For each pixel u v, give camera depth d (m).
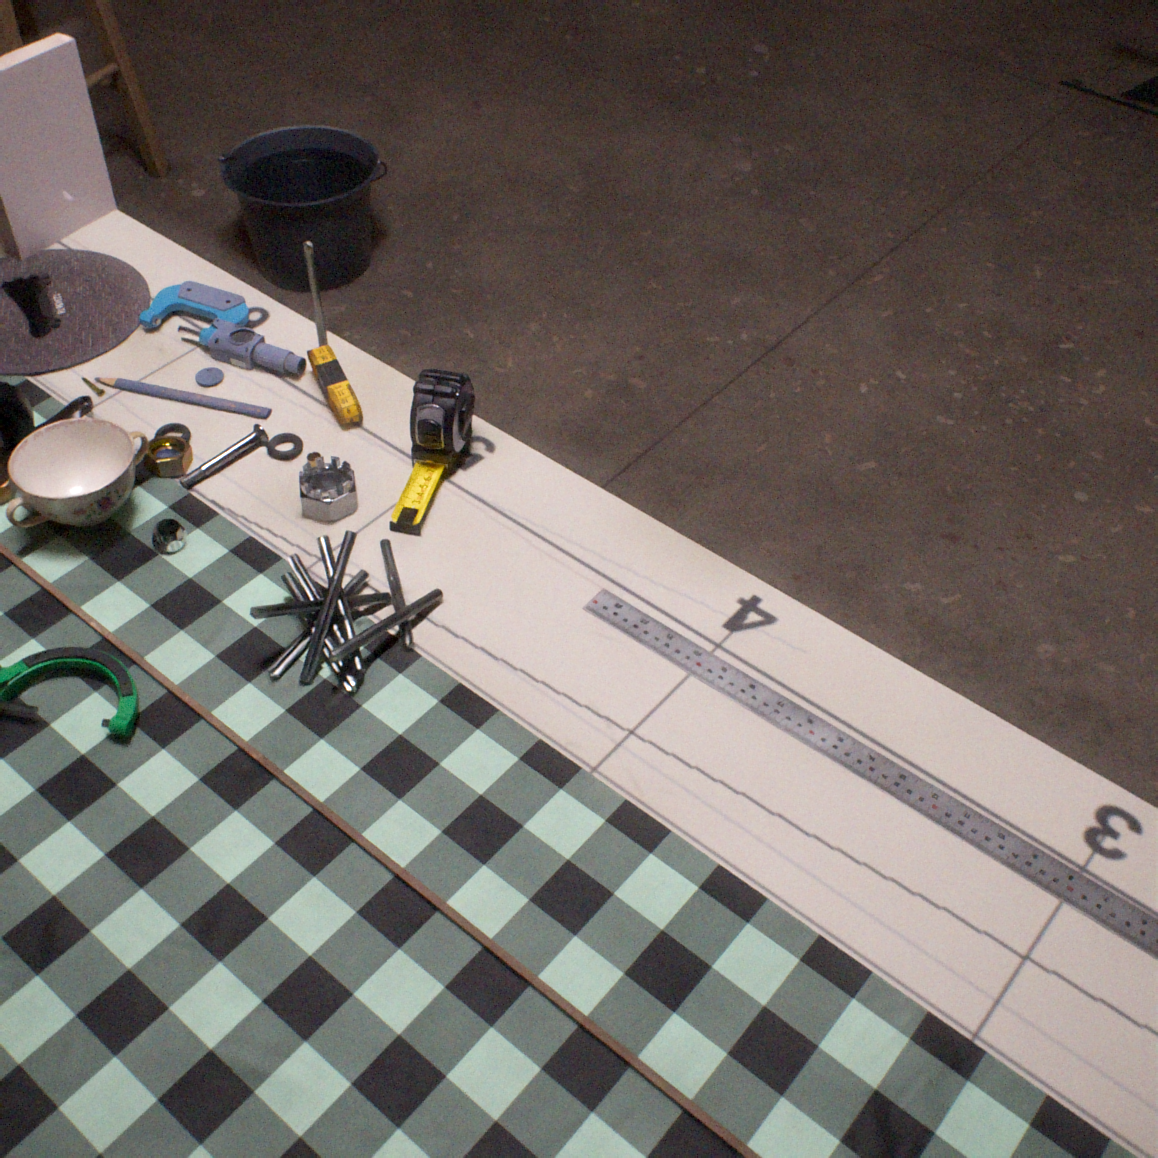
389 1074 0.768
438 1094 0.760
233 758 0.921
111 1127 0.745
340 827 0.878
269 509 1.099
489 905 0.844
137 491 1.107
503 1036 0.784
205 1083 0.763
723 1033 0.788
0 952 0.817
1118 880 0.867
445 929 0.832
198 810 0.891
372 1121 0.749
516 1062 0.774
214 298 1.276
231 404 1.183
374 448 1.154
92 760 0.918
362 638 0.961
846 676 0.983
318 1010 0.794
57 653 0.960
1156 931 0.840
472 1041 0.782
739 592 1.041
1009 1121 0.754
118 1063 0.770
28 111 1.276
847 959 0.822
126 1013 0.791
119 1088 0.760
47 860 0.863
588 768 0.923
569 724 0.949
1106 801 0.909
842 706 0.964
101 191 1.391
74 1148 0.736
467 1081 0.765
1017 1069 0.778
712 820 0.894
